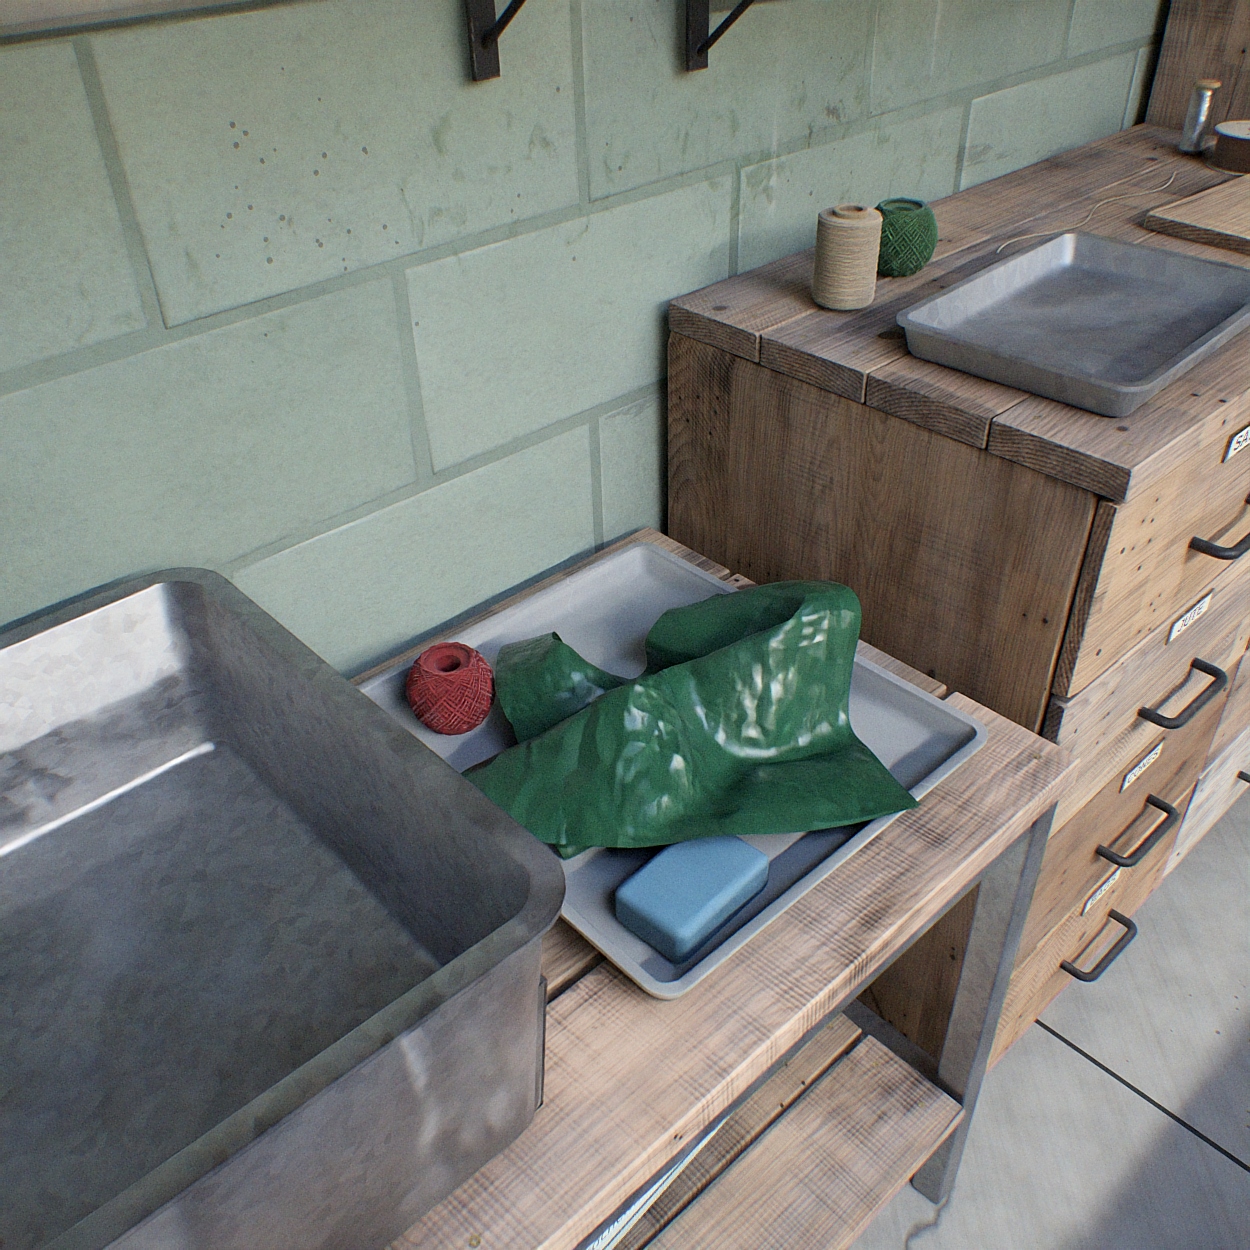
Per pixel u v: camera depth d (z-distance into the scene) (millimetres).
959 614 1033
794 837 886
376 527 1040
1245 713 1489
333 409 958
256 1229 546
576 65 980
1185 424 906
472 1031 598
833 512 1095
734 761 938
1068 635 961
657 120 1063
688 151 1106
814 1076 1231
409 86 883
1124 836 1327
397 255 938
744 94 1124
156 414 856
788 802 869
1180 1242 1286
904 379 983
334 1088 535
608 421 1188
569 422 1151
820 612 951
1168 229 1257
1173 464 903
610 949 775
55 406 804
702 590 1132
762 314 1106
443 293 983
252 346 886
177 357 849
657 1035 756
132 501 872
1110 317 1070
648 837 839
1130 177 1437
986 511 965
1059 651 980
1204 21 1539
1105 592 937
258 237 852
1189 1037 1491
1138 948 1603
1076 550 916
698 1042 751
